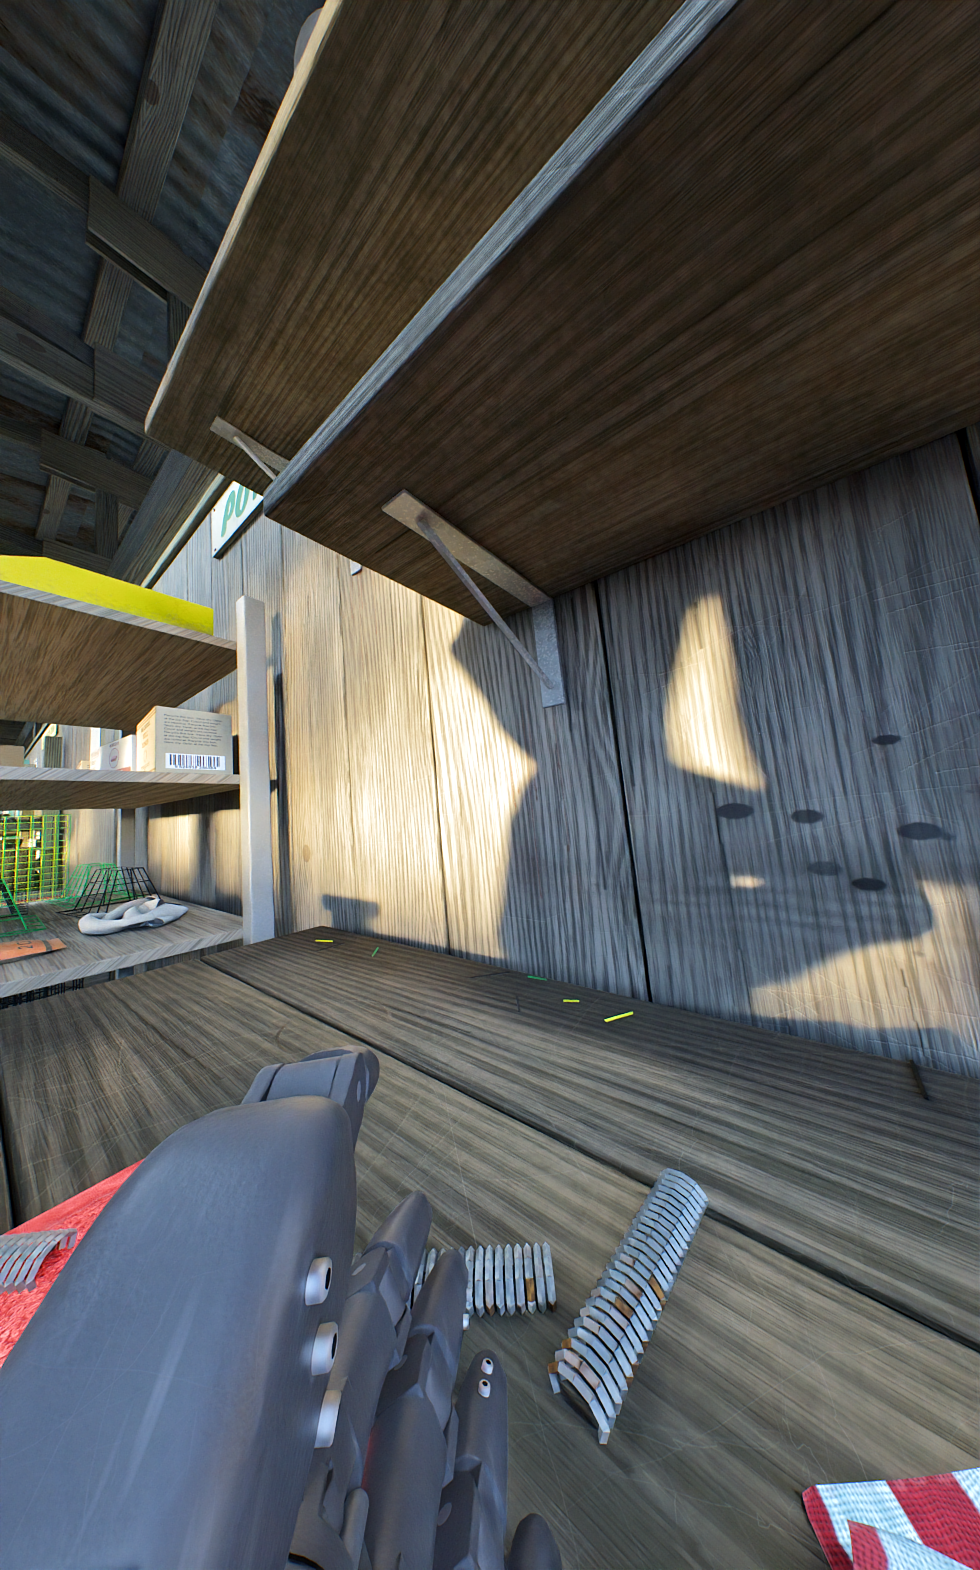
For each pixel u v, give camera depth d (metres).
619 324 0.183
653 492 0.282
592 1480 0.095
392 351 0.200
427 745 0.526
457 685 0.498
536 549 0.337
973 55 0.120
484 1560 0.069
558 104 0.287
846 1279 0.133
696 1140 0.189
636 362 0.199
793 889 0.290
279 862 0.759
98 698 0.971
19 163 1.182
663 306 0.177
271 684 0.806
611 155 0.135
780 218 0.152
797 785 0.290
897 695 0.261
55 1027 0.335
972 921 0.238
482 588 0.391
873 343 0.196
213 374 0.445
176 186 1.368
